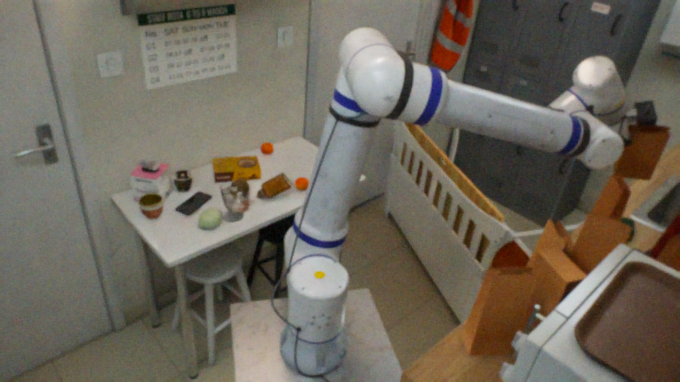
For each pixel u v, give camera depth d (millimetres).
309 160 2299
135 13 1698
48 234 1843
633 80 2959
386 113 1028
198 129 2091
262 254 2747
